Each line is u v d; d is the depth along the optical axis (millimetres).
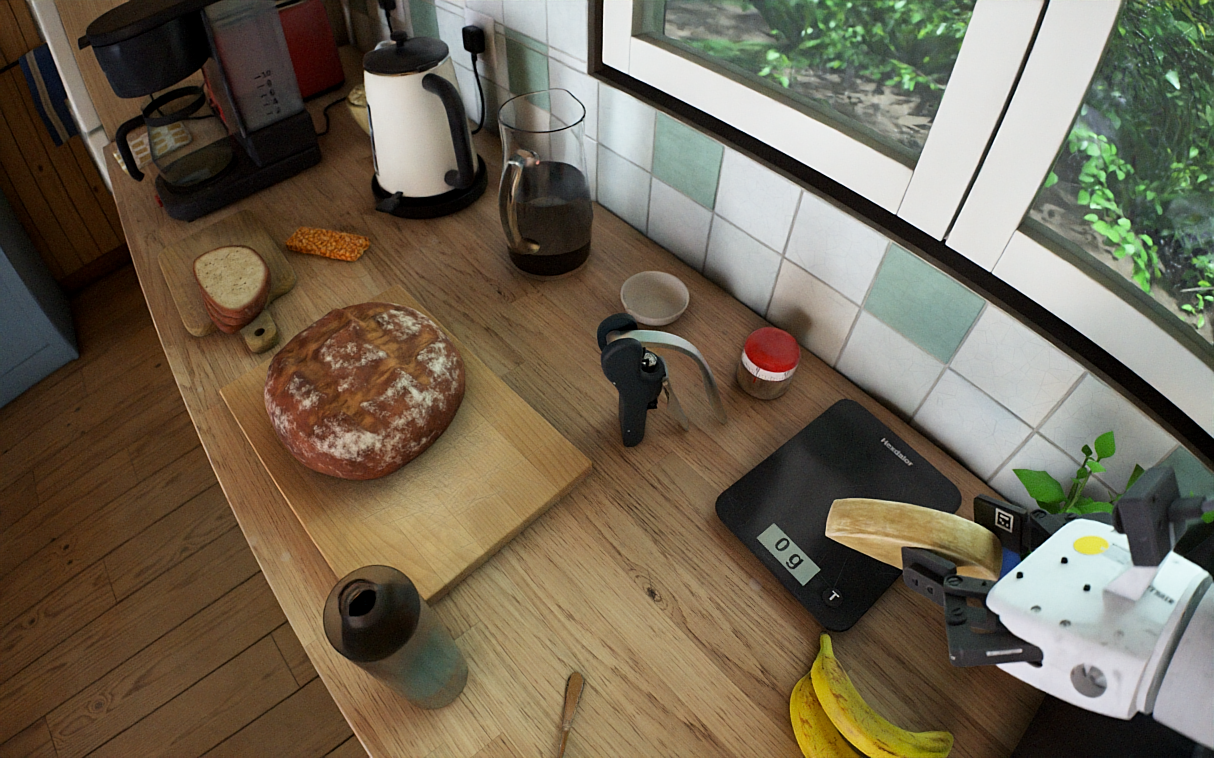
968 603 517
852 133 549
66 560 1363
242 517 556
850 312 644
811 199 607
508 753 437
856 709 416
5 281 1476
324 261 804
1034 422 525
